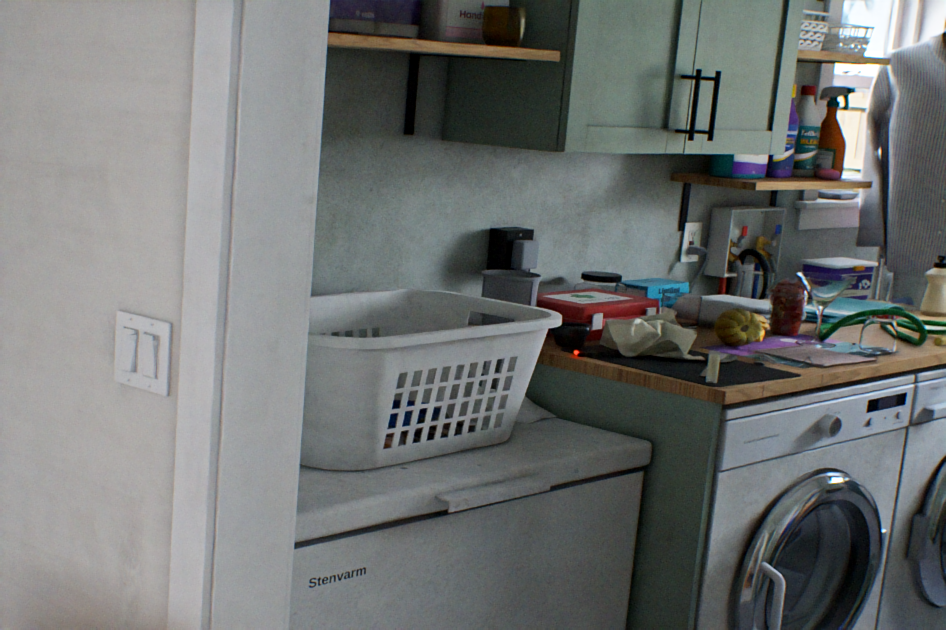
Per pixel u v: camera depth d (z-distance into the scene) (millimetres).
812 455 3085
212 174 1911
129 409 2110
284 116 1936
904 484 3400
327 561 2358
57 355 2216
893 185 4232
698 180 3732
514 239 3353
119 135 2058
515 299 3157
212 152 1906
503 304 2907
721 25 3273
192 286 1962
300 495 2385
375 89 3044
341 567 2383
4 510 2361
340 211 3049
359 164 3057
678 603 2913
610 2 3003
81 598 2242
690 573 2887
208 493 1990
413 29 2845
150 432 2083
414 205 3190
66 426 2220
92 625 2230
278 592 2108
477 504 2520
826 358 3167
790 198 4192
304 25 1927
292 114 1944
